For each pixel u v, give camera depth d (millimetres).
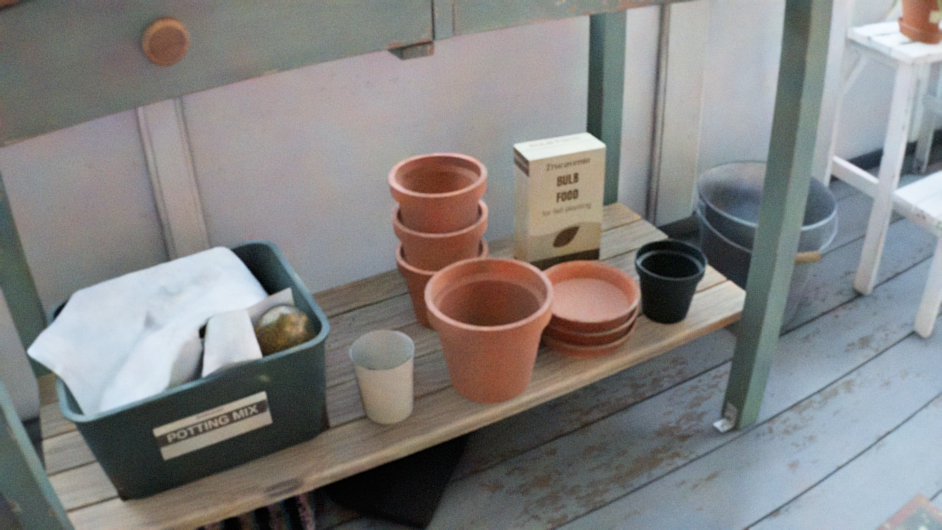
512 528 1052
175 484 850
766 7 1511
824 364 1302
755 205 1486
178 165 1101
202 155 1129
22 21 482
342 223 1296
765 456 1134
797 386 1260
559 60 1343
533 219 1156
